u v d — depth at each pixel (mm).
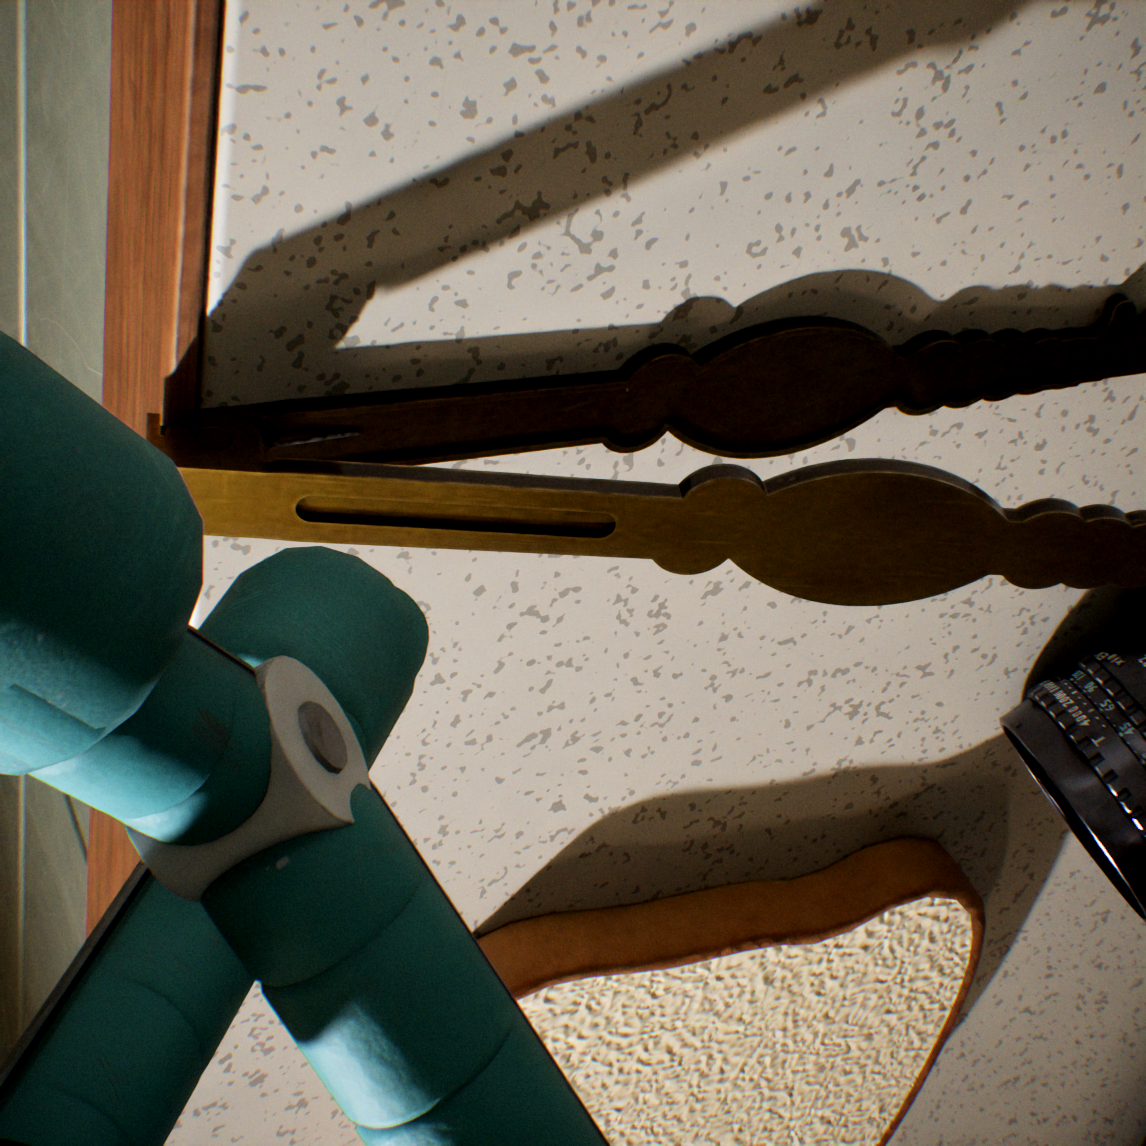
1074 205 297
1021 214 293
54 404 118
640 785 341
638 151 258
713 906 363
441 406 267
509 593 299
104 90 371
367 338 259
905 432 312
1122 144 293
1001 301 303
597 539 261
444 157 247
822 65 262
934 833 388
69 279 420
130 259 260
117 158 259
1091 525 272
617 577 306
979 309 302
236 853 140
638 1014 360
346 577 223
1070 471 335
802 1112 407
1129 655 349
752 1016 376
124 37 247
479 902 342
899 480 262
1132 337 316
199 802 134
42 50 414
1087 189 296
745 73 257
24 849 584
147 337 258
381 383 264
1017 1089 471
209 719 131
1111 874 372
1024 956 432
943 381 305
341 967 141
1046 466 332
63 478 116
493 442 275
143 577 122
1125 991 462
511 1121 146
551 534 260
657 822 349
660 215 266
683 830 354
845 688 347
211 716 132
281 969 141
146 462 126
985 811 390
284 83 231
